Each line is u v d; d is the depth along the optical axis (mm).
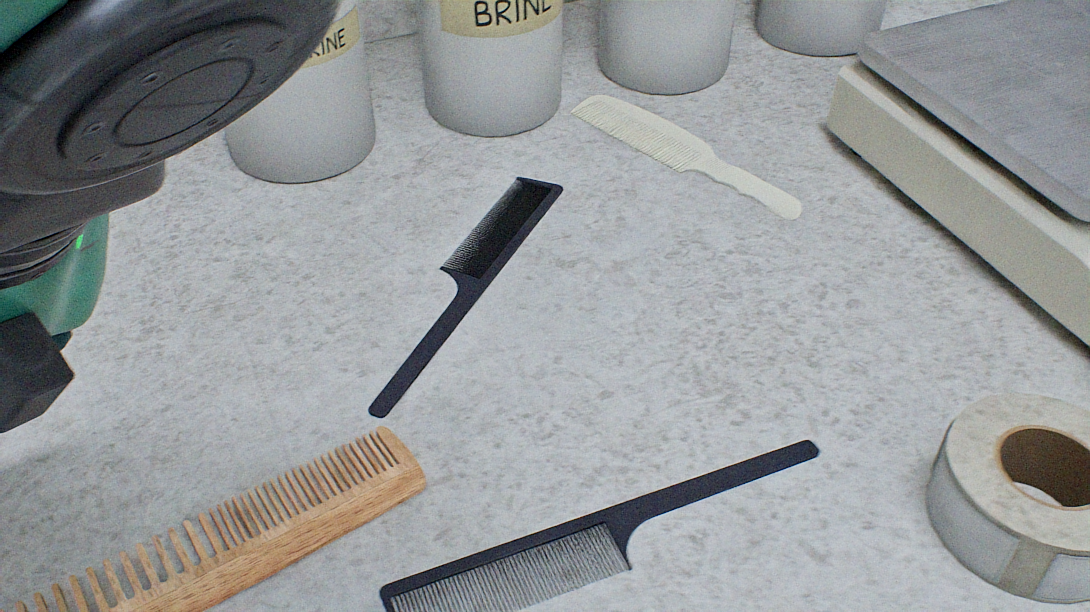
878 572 412
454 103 640
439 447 461
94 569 414
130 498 440
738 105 680
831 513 434
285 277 549
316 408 478
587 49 738
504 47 608
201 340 513
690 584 408
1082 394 485
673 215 590
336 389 487
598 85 700
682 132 652
